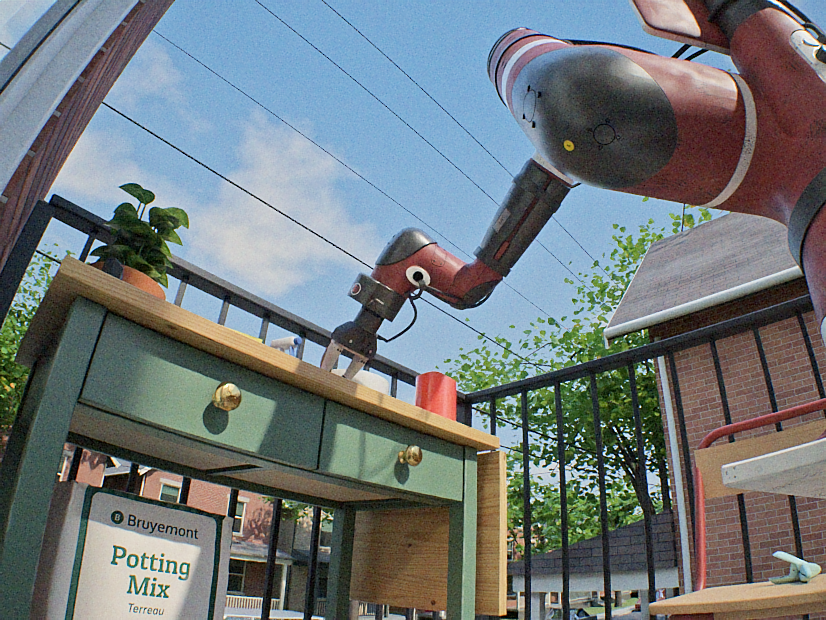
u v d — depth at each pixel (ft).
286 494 3.101
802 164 1.016
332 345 2.978
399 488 2.407
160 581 1.744
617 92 1.172
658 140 1.203
